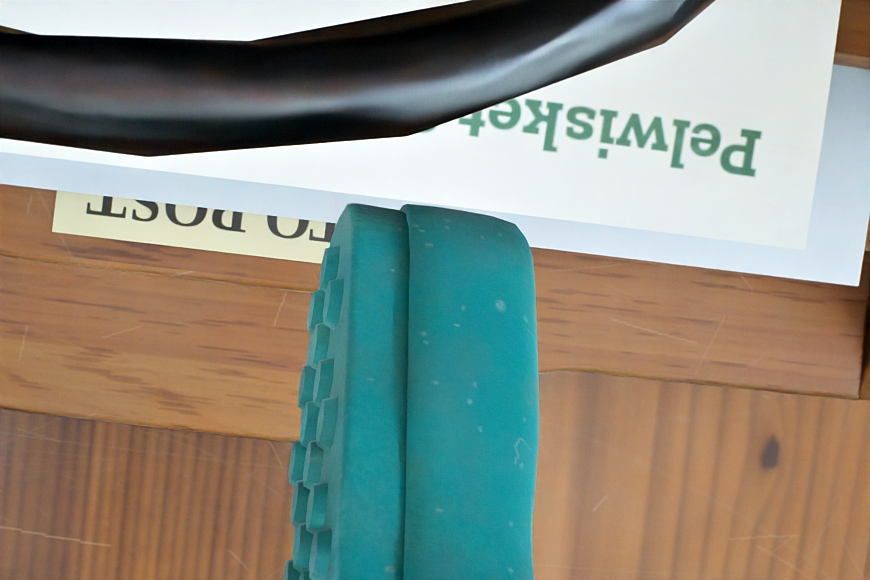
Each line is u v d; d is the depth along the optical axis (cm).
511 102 29.4
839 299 37.0
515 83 11.7
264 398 35.5
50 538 37.2
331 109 11.3
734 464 38.5
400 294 10.1
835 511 38.8
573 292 36.3
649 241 33.1
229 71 11.1
